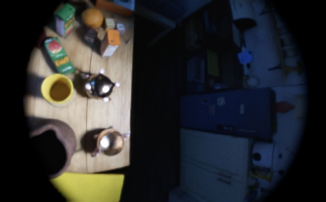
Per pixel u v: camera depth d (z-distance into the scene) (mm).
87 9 360
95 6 423
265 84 1157
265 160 879
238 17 1105
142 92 1351
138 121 1300
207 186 1202
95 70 422
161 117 1485
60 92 341
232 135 1093
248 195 917
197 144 1352
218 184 1112
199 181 1286
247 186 936
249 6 1099
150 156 1358
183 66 1596
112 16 467
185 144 1490
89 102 405
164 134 1495
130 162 1213
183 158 1491
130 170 1205
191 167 1383
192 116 1426
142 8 887
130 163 1212
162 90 1521
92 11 362
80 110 386
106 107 438
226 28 1489
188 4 1399
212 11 1435
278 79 1064
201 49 1422
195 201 1278
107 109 440
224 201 1038
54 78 287
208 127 1253
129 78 499
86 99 400
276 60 1079
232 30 1101
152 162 1367
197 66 1774
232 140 1051
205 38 1378
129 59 504
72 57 378
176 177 1566
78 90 386
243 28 1238
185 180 1444
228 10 1120
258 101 910
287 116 987
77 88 384
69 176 328
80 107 387
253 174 906
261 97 895
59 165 245
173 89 1634
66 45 367
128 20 510
